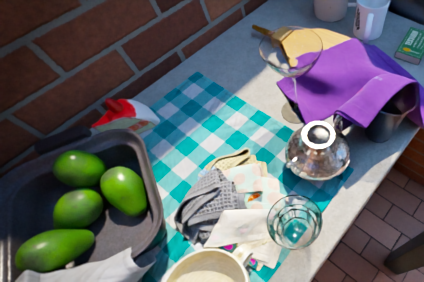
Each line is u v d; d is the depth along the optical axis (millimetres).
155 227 426
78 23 499
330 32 692
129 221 501
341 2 723
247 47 732
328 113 611
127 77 625
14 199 462
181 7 636
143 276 459
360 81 613
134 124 573
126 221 501
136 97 656
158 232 447
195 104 639
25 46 458
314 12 784
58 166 435
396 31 747
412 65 683
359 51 647
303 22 777
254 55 716
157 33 624
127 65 610
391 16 779
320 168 472
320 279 1270
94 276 370
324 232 487
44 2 448
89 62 547
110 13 530
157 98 652
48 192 510
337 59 637
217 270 437
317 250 473
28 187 480
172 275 403
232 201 459
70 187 524
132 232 491
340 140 494
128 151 526
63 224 449
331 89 616
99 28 529
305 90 638
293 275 454
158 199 434
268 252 465
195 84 670
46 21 462
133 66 622
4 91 468
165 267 465
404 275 1268
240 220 445
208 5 689
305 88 638
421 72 670
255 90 656
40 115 529
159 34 629
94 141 498
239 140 586
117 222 500
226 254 410
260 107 630
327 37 683
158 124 613
